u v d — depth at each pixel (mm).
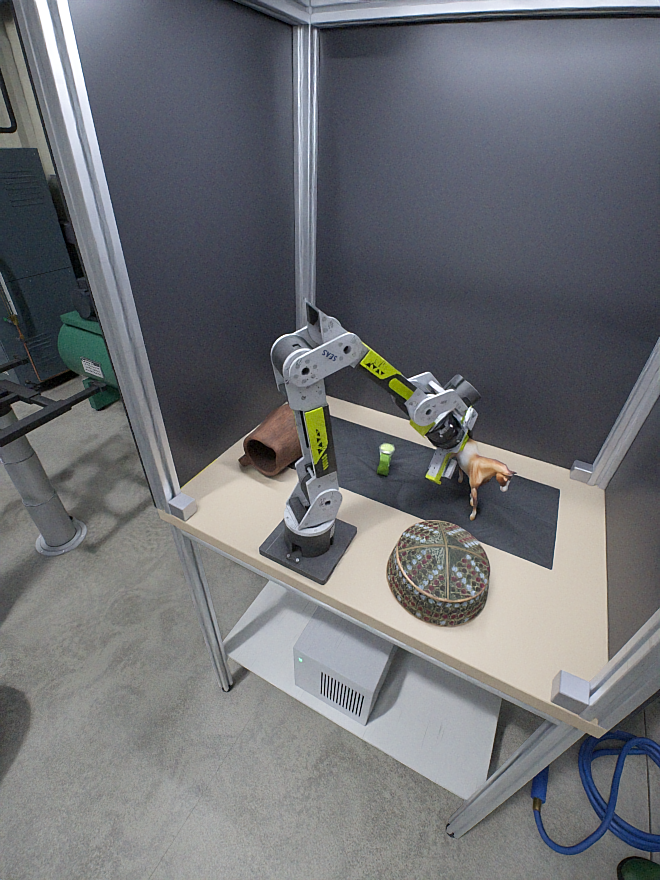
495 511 882
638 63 606
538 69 666
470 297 912
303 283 1052
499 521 859
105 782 1164
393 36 734
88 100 502
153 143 599
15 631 1516
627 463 855
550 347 886
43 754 1209
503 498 916
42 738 1243
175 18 563
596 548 808
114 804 1124
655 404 803
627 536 724
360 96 810
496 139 744
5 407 1456
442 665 669
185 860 1038
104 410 2769
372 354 561
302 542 726
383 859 1056
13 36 2227
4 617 1558
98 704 1333
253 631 1333
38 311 2687
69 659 1446
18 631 1517
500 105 715
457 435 758
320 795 1166
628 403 853
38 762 1192
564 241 776
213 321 836
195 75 622
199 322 802
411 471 980
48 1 407
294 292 1073
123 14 502
